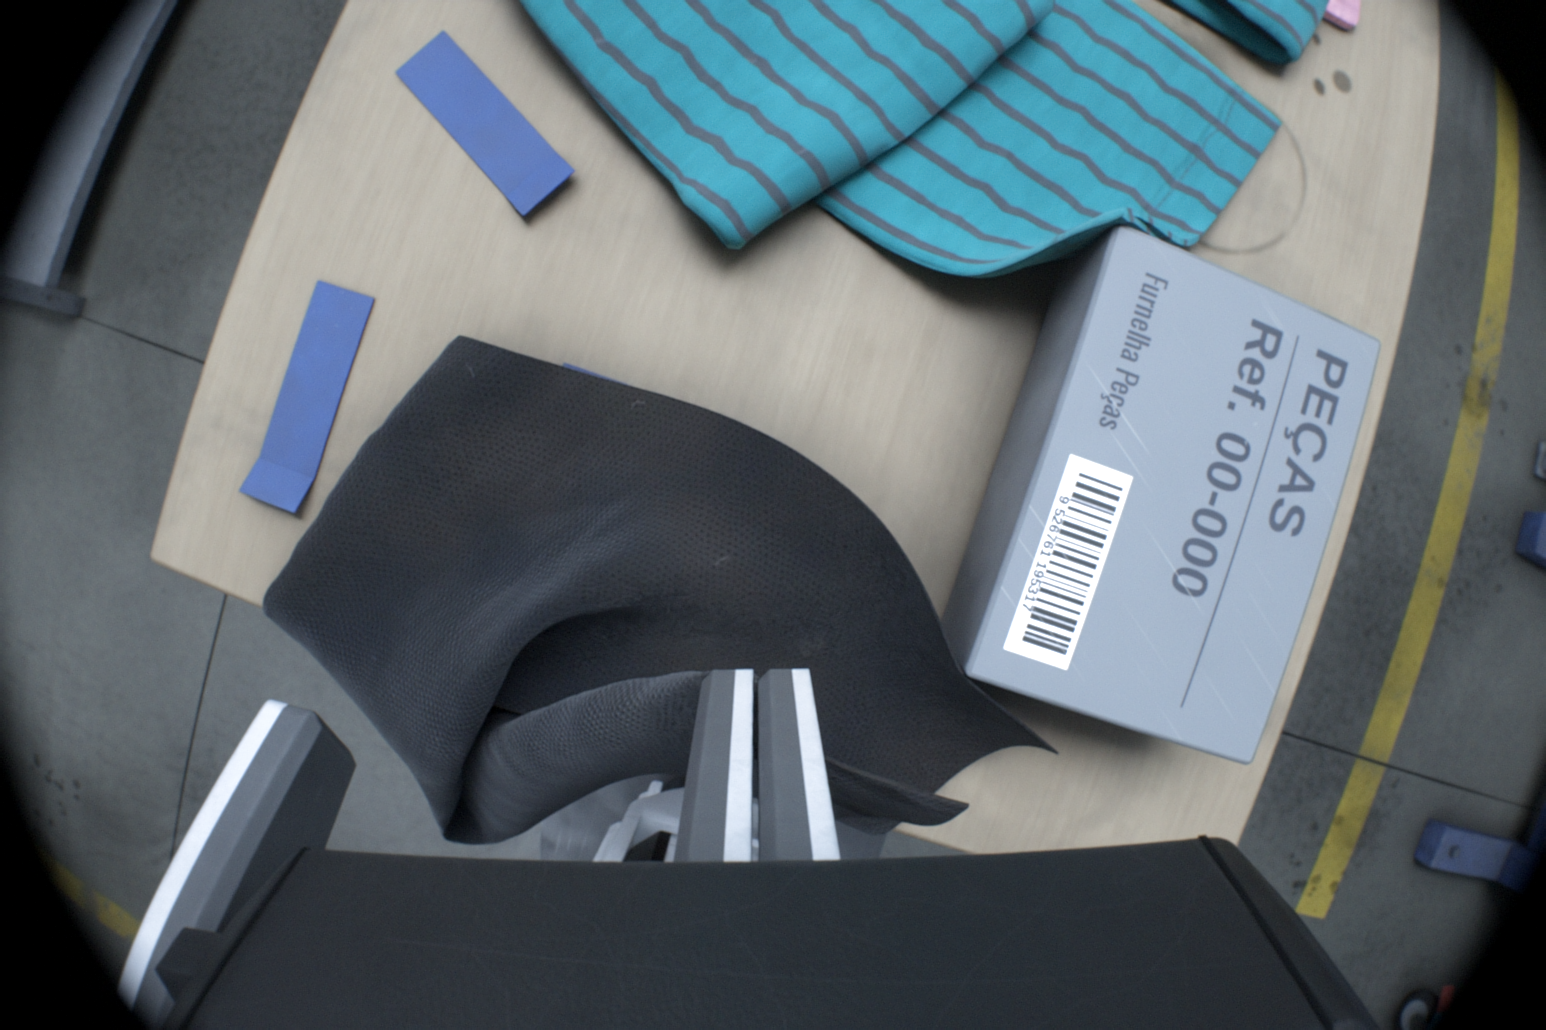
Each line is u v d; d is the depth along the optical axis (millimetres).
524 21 228
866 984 53
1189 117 230
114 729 1086
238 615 1091
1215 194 229
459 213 228
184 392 1083
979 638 189
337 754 105
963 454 234
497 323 229
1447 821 1155
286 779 92
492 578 220
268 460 226
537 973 52
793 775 95
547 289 229
